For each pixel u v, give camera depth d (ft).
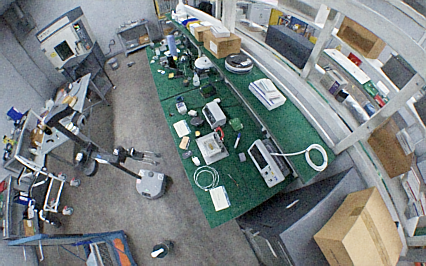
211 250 4.309
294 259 1.130
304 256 1.131
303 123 2.119
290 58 2.535
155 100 7.752
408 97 0.611
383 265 0.539
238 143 3.632
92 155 2.524
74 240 2.517
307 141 1.958
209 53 3.105
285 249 1.230
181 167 5.878
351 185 1.489
